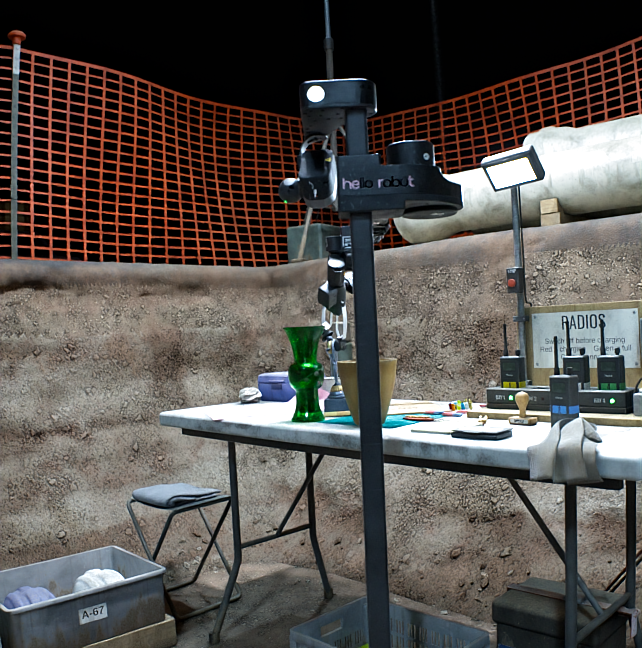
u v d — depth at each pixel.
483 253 2.735
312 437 1.688
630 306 1.687
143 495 2.384
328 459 3.086
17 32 3.421
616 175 2.630
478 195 3.089
